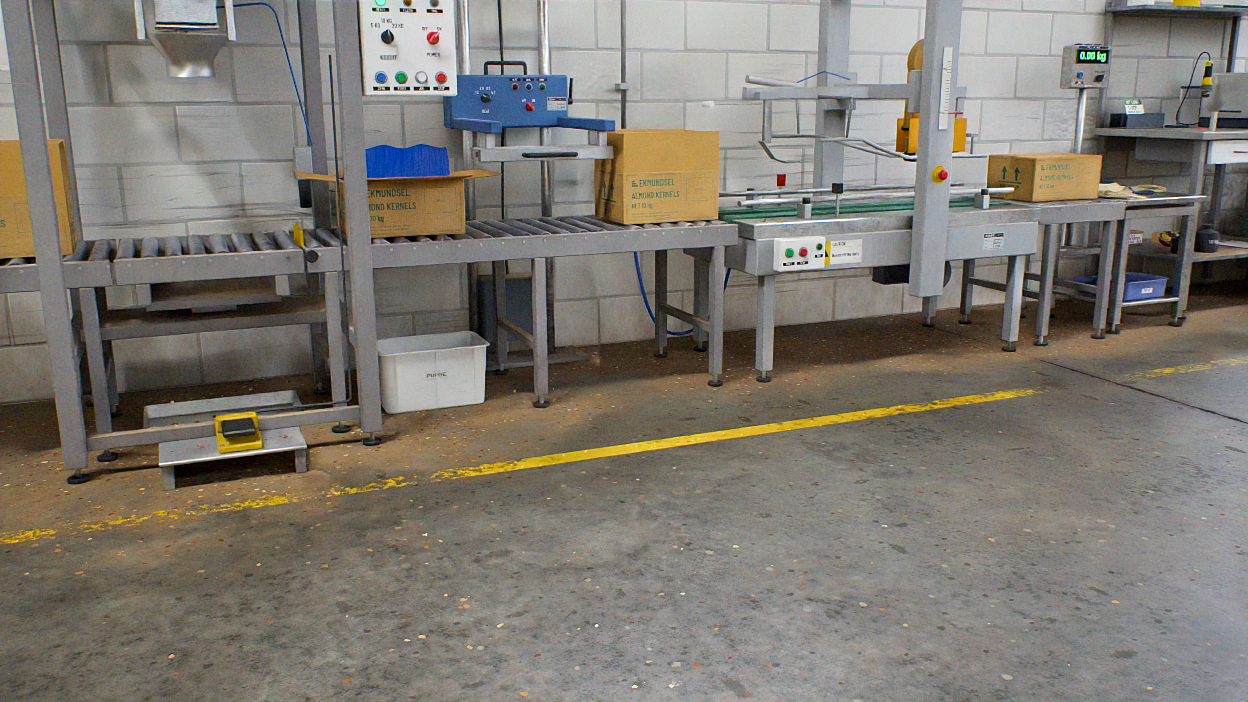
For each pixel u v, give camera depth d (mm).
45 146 2838
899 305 5336
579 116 4453
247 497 2952
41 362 3848
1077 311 5402
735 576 2467
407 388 3699
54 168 3123
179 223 3931
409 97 4161
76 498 2947
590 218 4073
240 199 3996
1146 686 2009
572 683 2023
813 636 2195
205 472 3146
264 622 2257
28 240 3137
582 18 4367
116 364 3950
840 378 4157
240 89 3913
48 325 2933
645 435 3475
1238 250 5400
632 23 4457
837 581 2441
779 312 5061
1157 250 5405
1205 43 5774
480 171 3815
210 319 3385
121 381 3970
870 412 3715
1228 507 2868
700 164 3955
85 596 2375
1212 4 5690
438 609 2312
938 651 2136
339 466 3194
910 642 2171
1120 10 5331
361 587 2416
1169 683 2019
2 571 2499
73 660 2108
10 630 2226
